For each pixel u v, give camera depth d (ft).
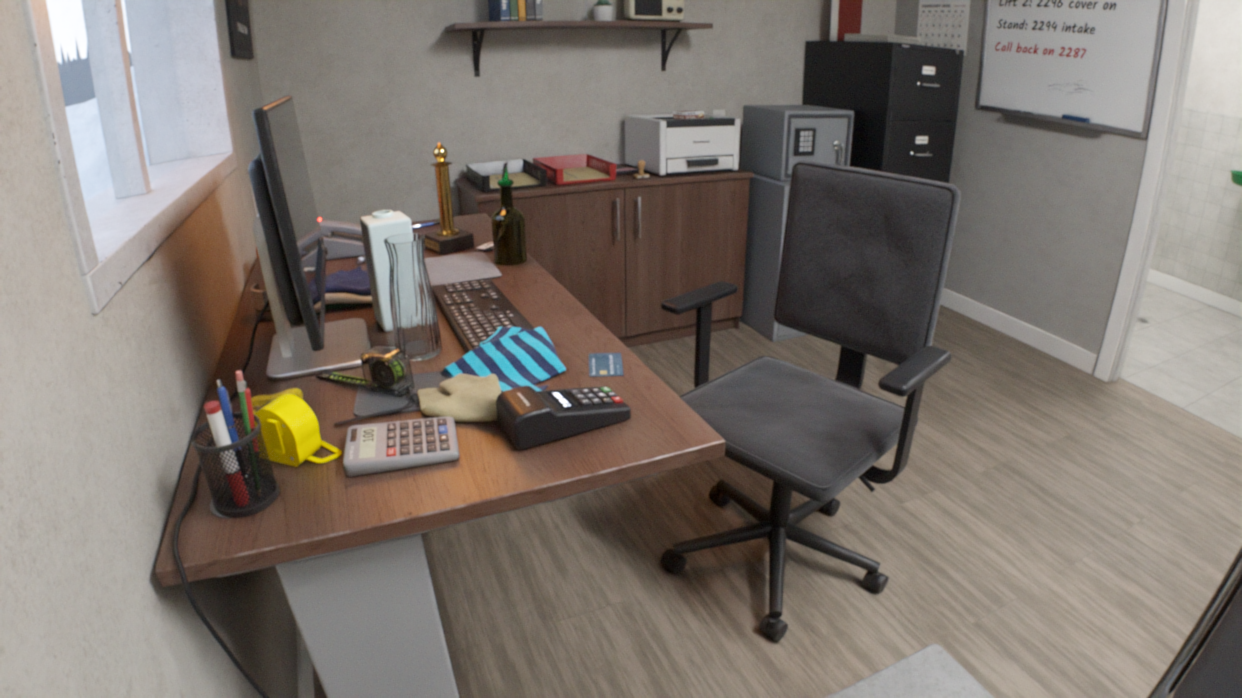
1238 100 10.103
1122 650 4.351
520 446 2.772
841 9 9.668
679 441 2.853
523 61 8.794
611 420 2.960
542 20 8.664
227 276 4.467
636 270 9.099
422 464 2.676
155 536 2.239
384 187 8.724
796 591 5.235
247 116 6.273
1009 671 4.330
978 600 5.010
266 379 3.414
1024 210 9.337
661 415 3.057
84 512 1.692
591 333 3.940
